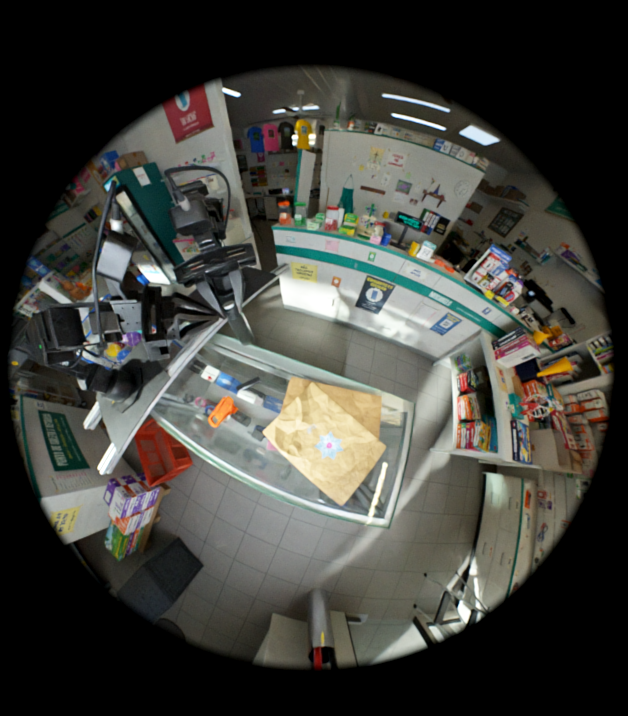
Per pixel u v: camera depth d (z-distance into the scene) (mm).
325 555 824
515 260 1278
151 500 767
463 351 1335
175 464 906
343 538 898
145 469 831
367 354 1707
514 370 795
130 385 371
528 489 570
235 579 655
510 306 790
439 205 1267
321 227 977
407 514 972
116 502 516
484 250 1984
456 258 2847
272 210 3609
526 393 661
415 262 858
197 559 687
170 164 763
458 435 998
